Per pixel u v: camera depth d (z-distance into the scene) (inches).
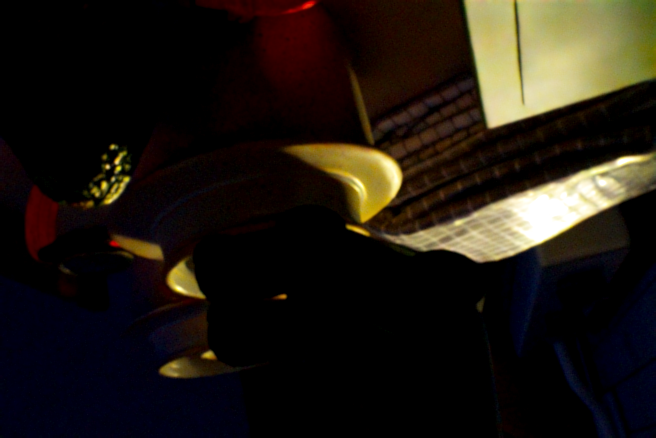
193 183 12.13
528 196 16.41
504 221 18.79
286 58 12.64
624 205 33.71
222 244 5.12
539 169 16.11
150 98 10.58
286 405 55.80
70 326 61.58
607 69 11.76
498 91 11.85
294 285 5.22
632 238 33.88
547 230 20.32
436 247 19.62
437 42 15.69
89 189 10.09
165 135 12.35
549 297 31.81
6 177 17.35
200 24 12.68
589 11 10.10
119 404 58.94
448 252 5.08
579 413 51.42
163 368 20.51
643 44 11.25
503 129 16.43
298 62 12.72
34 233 16.74
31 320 62.46
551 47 10.78
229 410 57.00
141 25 10.40
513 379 52.89
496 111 12.50
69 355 60.92
